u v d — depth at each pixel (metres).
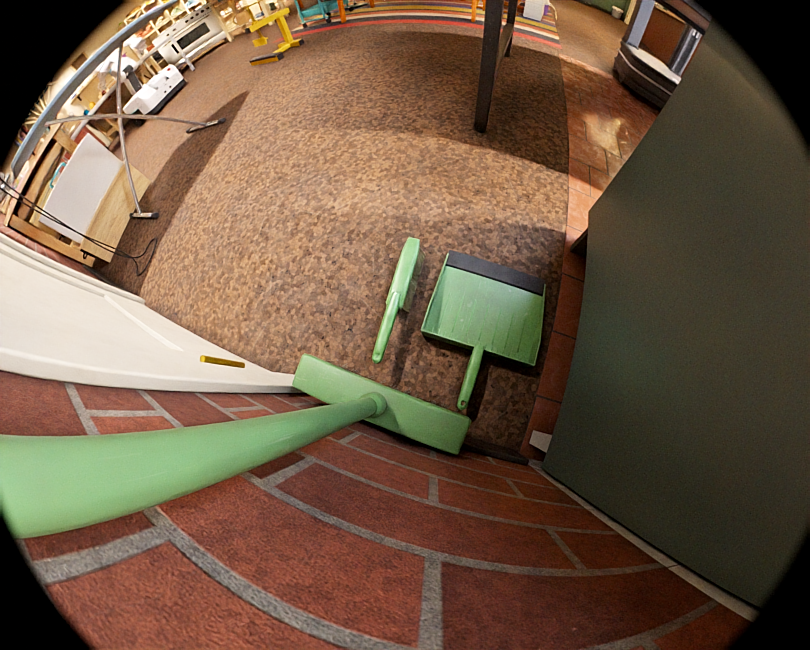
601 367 0.352
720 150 0.098
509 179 0.653
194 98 1.046
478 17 0.965
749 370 0.092
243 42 1.311
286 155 0.740
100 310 0.318
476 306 0.596
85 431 0.065
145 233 0.775
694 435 0.141
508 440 0.546
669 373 0.201
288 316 0.632
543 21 0.975
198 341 0.554
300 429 0.140
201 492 0.095
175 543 0.055
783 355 0.055
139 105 0.915
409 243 0.573
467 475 0.300
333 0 0.996
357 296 0.625
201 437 0.072
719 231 0.132
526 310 0.585
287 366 0.611
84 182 0.436
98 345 0.136
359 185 0.683
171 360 0.234
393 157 0.694
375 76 0.803
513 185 0.648
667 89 0.523
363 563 0.098
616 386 0.299
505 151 0.673
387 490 0.196
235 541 0.077
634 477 0.202
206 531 0.072
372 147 0.709
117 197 0.690
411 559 0.111
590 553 0.133
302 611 0.056
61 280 0.274
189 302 0.674
